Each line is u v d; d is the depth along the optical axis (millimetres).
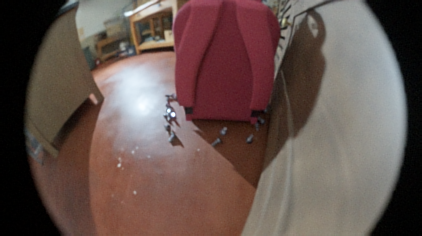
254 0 152
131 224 182
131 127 444
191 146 395
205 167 343
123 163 322
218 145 400
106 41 1881
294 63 219
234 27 193
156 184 292
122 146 372
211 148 391
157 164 339
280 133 207
